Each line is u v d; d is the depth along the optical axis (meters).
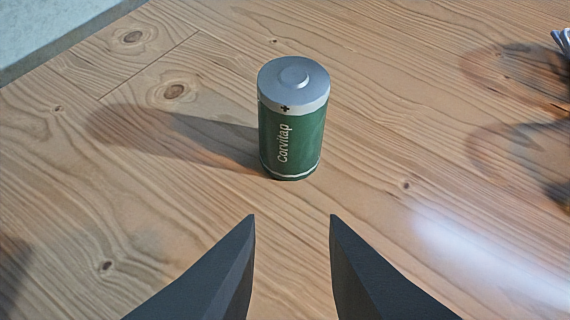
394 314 0.077
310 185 0.229
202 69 0.283
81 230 0.210
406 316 0.076
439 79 0.282
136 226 0.212
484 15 0.328
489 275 0.200
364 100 0.269
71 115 0.256
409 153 0.244
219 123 0.254
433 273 0.200
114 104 0.262
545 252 0.208
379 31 0.312
